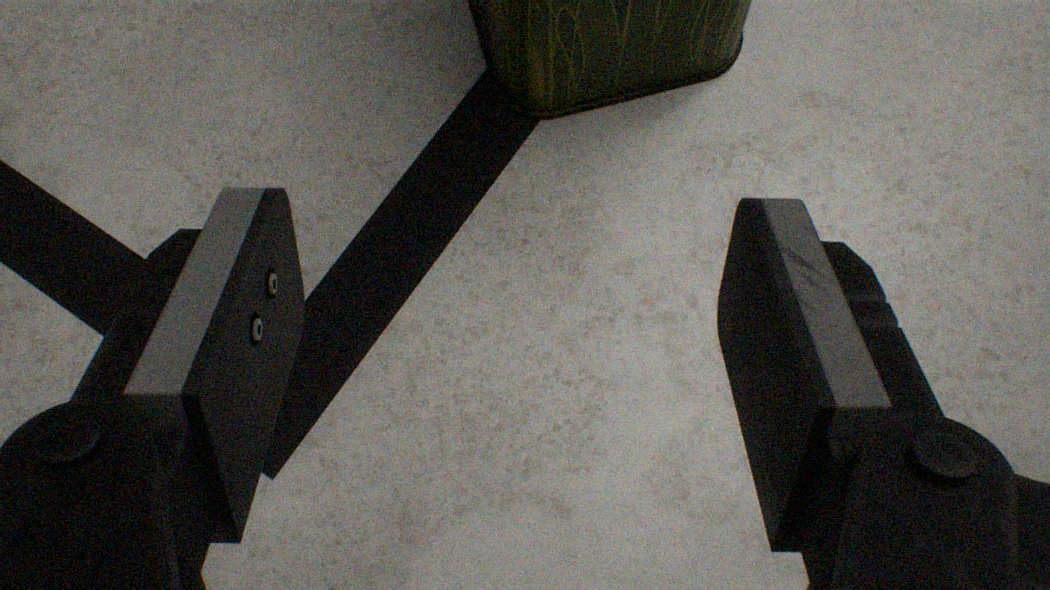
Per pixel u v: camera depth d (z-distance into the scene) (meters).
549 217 0.387
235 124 0.409
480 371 0.365
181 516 0.081
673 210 0.386
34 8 0.435
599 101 0.401
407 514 0.346
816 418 0.082
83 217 0.395
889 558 0.067
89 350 0.374
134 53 0.424
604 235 0.383
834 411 0.081
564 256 0.381
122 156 0.405
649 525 0.341
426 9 0.427
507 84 0.392
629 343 0.367
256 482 0.100
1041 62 0.405
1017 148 0.391
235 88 0.416
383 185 0.395
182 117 0.411
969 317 0.365
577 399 0.359
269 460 0.355
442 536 0.343
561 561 0.338
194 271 0.094
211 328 0.087
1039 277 0.370
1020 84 0.402
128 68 0.421
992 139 0.393
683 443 0.352
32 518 0.069
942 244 0.377
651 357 0.364
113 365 0.089
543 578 0.336
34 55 0.426
